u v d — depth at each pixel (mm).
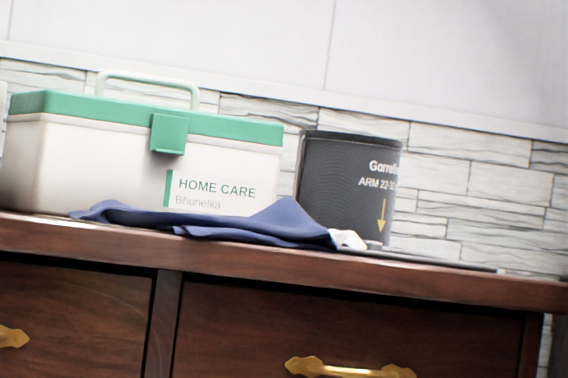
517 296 1537
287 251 1461
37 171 1666
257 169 1737
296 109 1993
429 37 2046
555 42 2103
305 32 1993
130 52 1925
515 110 2091
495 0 2073
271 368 1495
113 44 1918
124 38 1922
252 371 1489
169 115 1696
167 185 1706
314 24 1997
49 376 1429
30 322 1421
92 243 1403
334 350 1514
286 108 1989
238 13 1965
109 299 1442
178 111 1707
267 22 1977
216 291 1474
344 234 1716
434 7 2046
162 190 1705
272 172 1743
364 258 1489
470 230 2078
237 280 1962
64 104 1668
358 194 1821
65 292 1429
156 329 1458
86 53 1908
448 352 1551
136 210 1575
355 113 2018
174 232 1435
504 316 1570
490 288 1527
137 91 1928
